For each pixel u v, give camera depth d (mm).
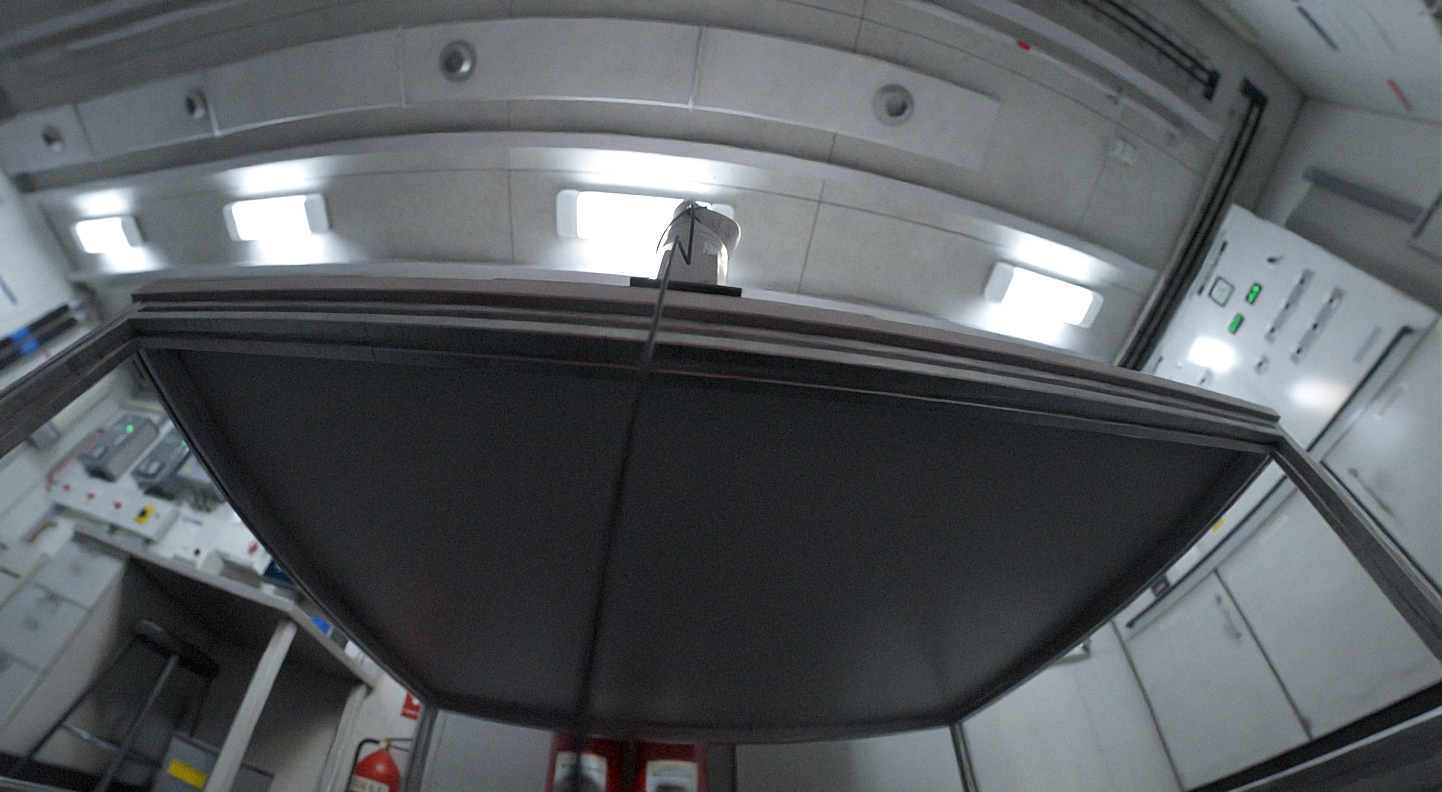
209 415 410
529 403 431
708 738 1159
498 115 1436
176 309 300
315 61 1076
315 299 335
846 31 1316
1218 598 1412
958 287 1981
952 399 398
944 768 1435
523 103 1421
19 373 1083
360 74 1155
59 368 199
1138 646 1808
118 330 261
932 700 1146
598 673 884
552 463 483
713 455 483
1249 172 1464
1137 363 2192
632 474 497
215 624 1128
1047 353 433
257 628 1065
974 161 1523
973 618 788
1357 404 905
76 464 1406
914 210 1757
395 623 773
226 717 1004
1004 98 1437
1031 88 1399
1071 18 1192
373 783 953
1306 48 849
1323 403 1044
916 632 803
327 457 469
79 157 947
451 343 348
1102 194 1654
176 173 1181
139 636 719
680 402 438
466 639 796
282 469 482
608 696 989
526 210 1692
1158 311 2036
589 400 432
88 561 739
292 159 1309
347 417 431
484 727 1357
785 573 634
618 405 437
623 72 1312
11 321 1011
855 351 390
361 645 778
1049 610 813
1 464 997
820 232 1820
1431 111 621
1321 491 394
